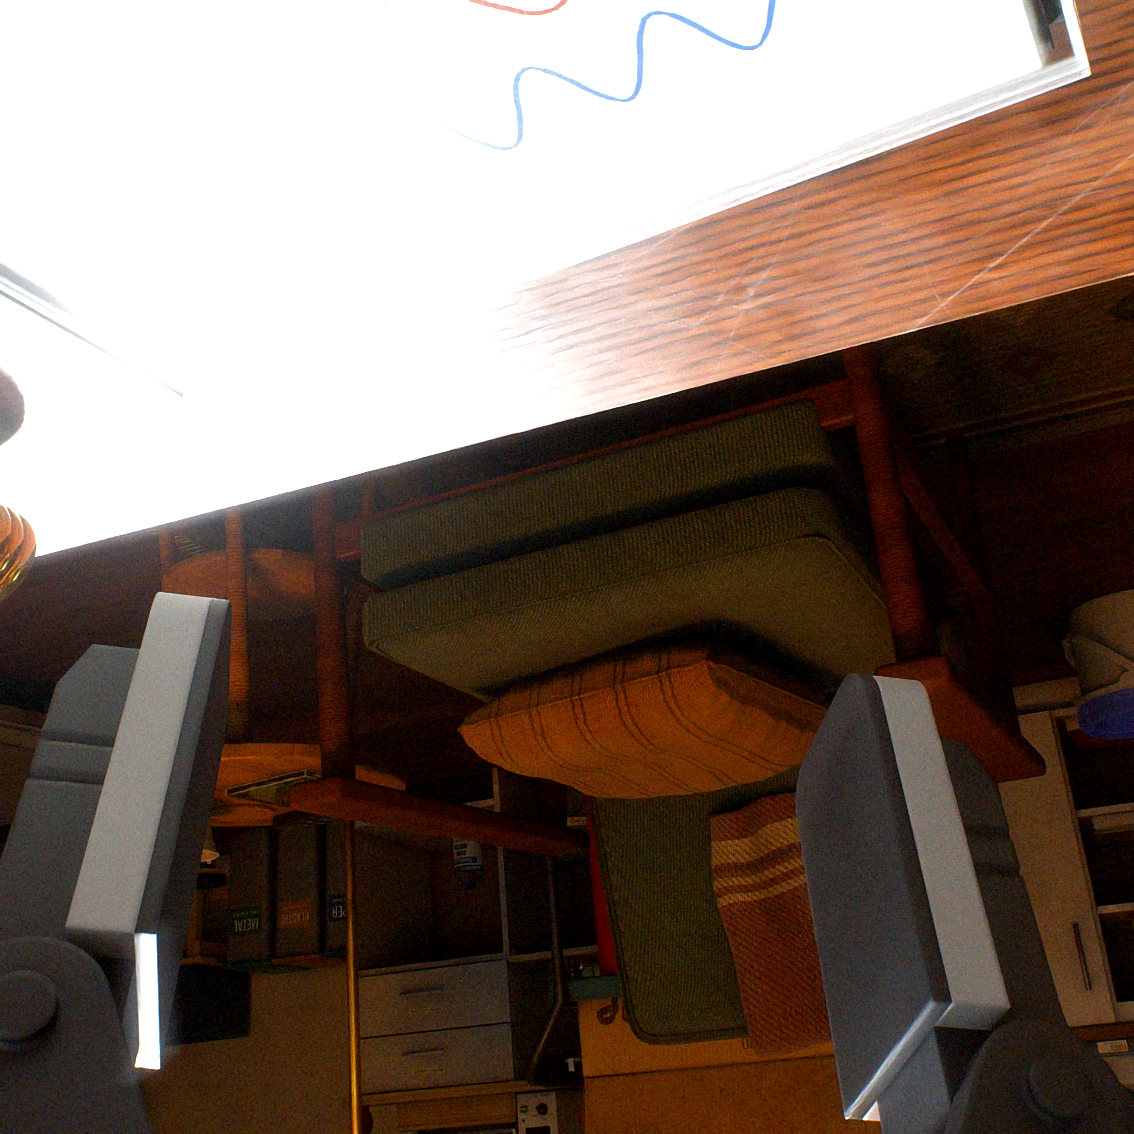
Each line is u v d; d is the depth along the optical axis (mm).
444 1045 3909
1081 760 4055
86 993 99
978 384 2098
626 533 1574
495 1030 3867
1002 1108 106
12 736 2920
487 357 224
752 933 2044
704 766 1770
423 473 2235
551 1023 2368
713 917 2092
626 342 223
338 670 1737
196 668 123
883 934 124
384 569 1744
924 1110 115
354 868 2309
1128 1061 3605
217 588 2047
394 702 3435
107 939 105
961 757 137
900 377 2059
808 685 1835
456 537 1705
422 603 1667
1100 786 4013
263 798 1941
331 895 4480
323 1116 4618
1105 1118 107
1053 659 3533
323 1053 4689
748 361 232
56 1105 93
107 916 105
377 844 4403
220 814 2024
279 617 2181
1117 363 2071
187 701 120
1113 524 2693
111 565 2499
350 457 253
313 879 4529
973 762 137
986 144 183
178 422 236
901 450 1601
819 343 228
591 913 4466
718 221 194
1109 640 3047
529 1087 3759
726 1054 2286
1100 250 209
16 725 2886
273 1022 4796
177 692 121
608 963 3298
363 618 1712
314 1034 4724
